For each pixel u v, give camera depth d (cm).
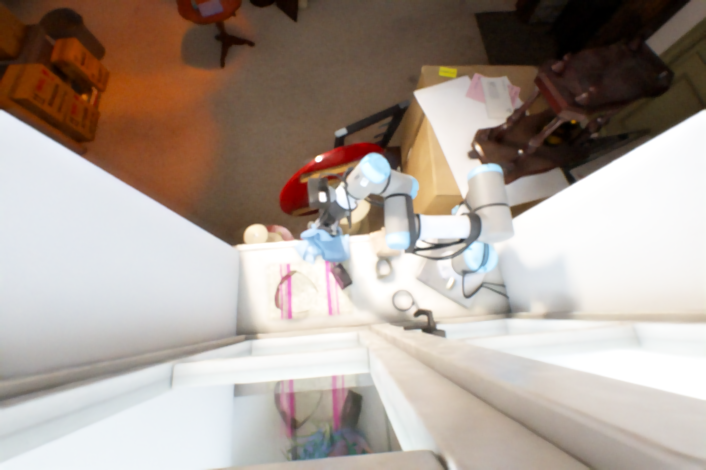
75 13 223.5
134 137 219.2
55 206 35.2
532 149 79.8
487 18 258.8
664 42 158.8
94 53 238.5
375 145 140.7
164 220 57.1
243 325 90.0
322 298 92.1
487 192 56.7
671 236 45.5
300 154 213.2
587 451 8.3
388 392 23.3
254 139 217.8
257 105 228.4
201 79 237.7
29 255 31.9
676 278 45.2
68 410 26.7
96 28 258.2
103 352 40.5
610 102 63.6
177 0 207.8
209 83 236.2
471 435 10.6
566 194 65.6
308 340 78.5
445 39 250.6
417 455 10.2
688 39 147.0
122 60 245.2
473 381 15.7
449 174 101.5
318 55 245.5
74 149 207.3
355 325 91.2
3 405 22.2
